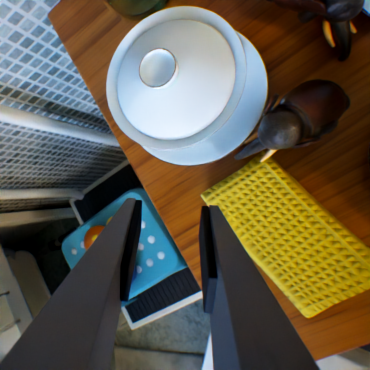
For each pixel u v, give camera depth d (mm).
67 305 66
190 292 905
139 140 264
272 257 270
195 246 310
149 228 764
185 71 238
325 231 255
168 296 932
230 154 300
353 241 247
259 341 58
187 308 1104
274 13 289
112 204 809
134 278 751
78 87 614
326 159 267
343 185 261
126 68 267
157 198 329
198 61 237
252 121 275
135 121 265
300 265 261
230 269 77
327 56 270
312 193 270
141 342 1169
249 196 280
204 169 310
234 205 285
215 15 242
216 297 81
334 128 243
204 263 91
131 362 1178
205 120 242
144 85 252
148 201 776
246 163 294
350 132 261
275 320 63
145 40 261
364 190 255
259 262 275
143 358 1158
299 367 53
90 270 76
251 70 281
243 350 56
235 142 280
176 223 319
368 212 253
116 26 358
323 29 255
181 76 239
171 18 260
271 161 274
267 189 274
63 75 563
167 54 236
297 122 227
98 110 725
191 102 240
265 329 61
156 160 331
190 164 295
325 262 254
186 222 315
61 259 1334
